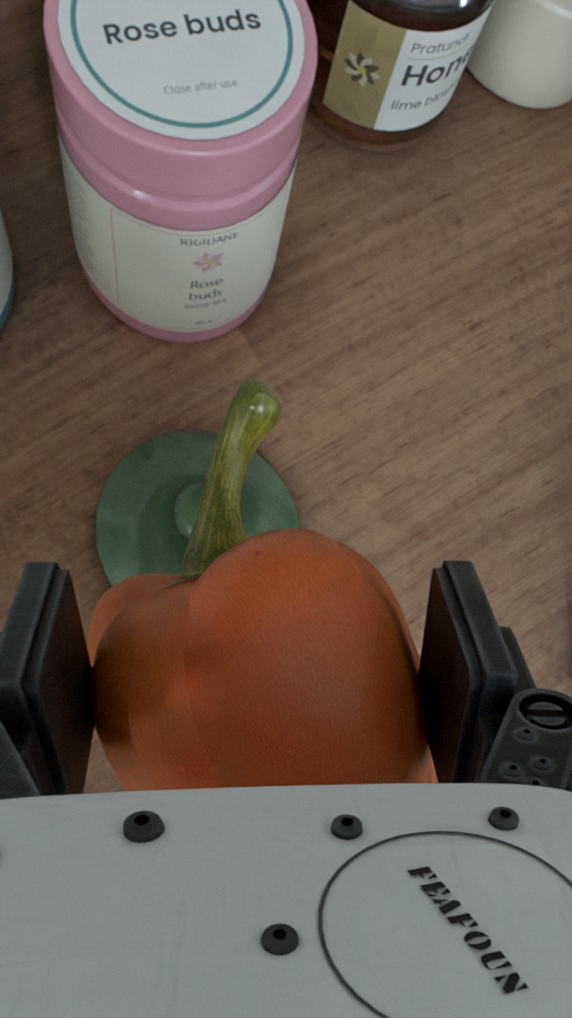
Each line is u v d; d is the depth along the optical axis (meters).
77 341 0.291
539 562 0.351
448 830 0.092
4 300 0.271
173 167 0.204
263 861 0.086
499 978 0.077
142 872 0.084
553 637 0.359
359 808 0.094
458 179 0.311
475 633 0.129
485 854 0.090
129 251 0.245
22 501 0.298
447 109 0.304
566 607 0.358
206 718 0.142
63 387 0.294
